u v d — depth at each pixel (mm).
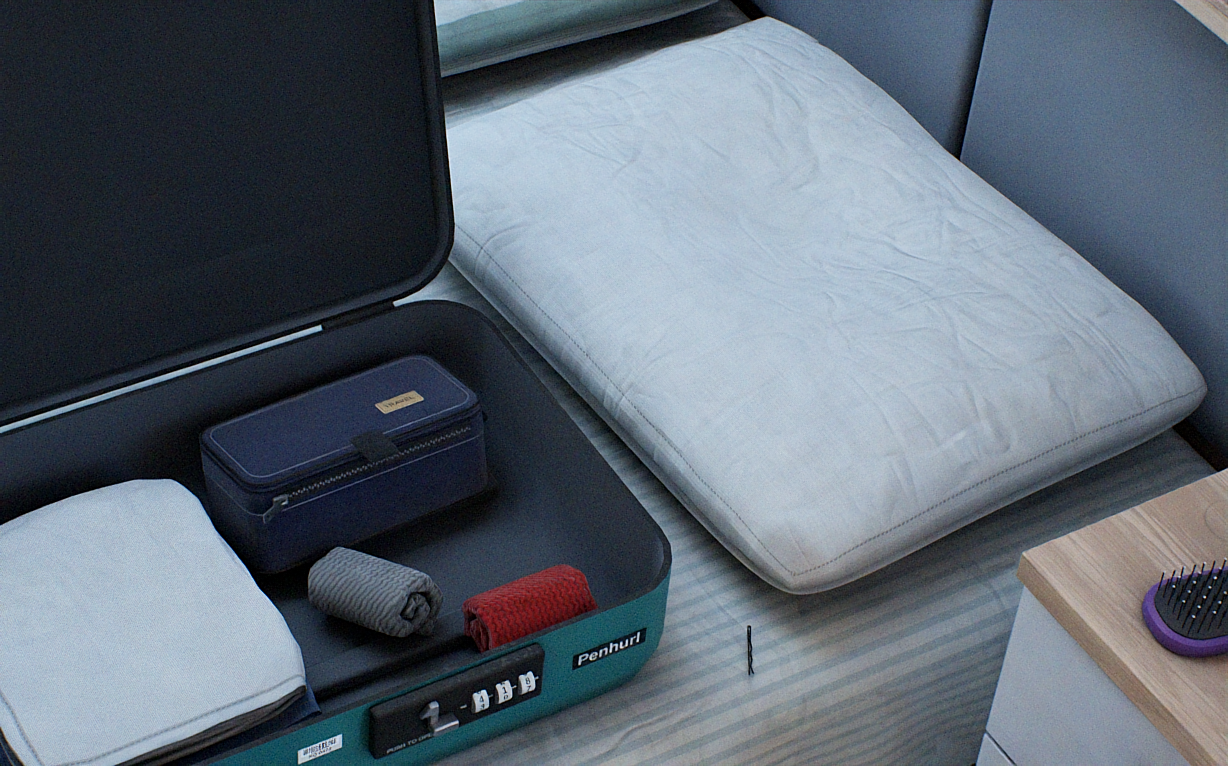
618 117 2271
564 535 2039
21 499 1981
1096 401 2080
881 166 2266
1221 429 2194
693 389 2041
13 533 1906
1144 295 2229
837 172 2270
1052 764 1845
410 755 1838
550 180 2196
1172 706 1689
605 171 2207
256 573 1986
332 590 1930
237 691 1813
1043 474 2063
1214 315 2156
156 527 1916
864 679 2002
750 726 1959
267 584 1993
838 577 1970
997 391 2050
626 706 1939
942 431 2021
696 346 2062
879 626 2020
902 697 2030
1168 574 1774
